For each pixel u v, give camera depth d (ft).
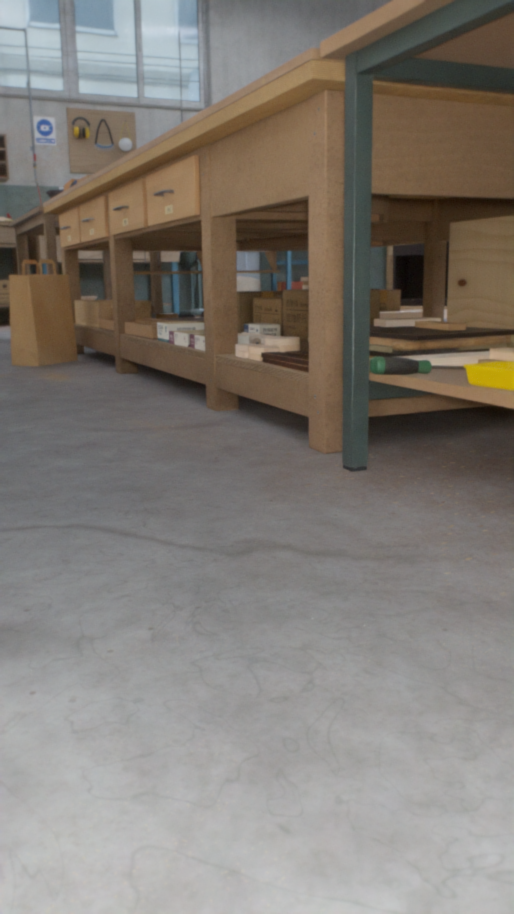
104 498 4.184
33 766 1.863
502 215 10.202
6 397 8.020
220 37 24.671
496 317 6.761
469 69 4.506
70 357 11.691
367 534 3.526
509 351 4.569
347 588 2.911
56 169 23.461
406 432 5.865
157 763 1.867
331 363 5.063
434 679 2.240
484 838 1.601
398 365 4.280
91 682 2.252
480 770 1.822
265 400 5.975
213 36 24.580
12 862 1.554
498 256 6.666
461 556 3.228
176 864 1.542
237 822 1.659
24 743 1.957
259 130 5.619
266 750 1.913
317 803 1.716
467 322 7.114
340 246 4.938
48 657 2.407
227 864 1.540
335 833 1.622
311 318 5.150
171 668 2.327
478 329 6.229
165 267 25.302
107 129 23.773
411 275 18.368
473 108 5.153
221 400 6.950
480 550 3.296
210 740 1.958
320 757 1.881
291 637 2.517
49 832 1.638
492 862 1.535
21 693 2.197
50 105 23.076
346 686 2.208
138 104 24.018
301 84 4.605
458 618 2.639
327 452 5.172
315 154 4.895
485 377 3.776
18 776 1.826
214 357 6.854
